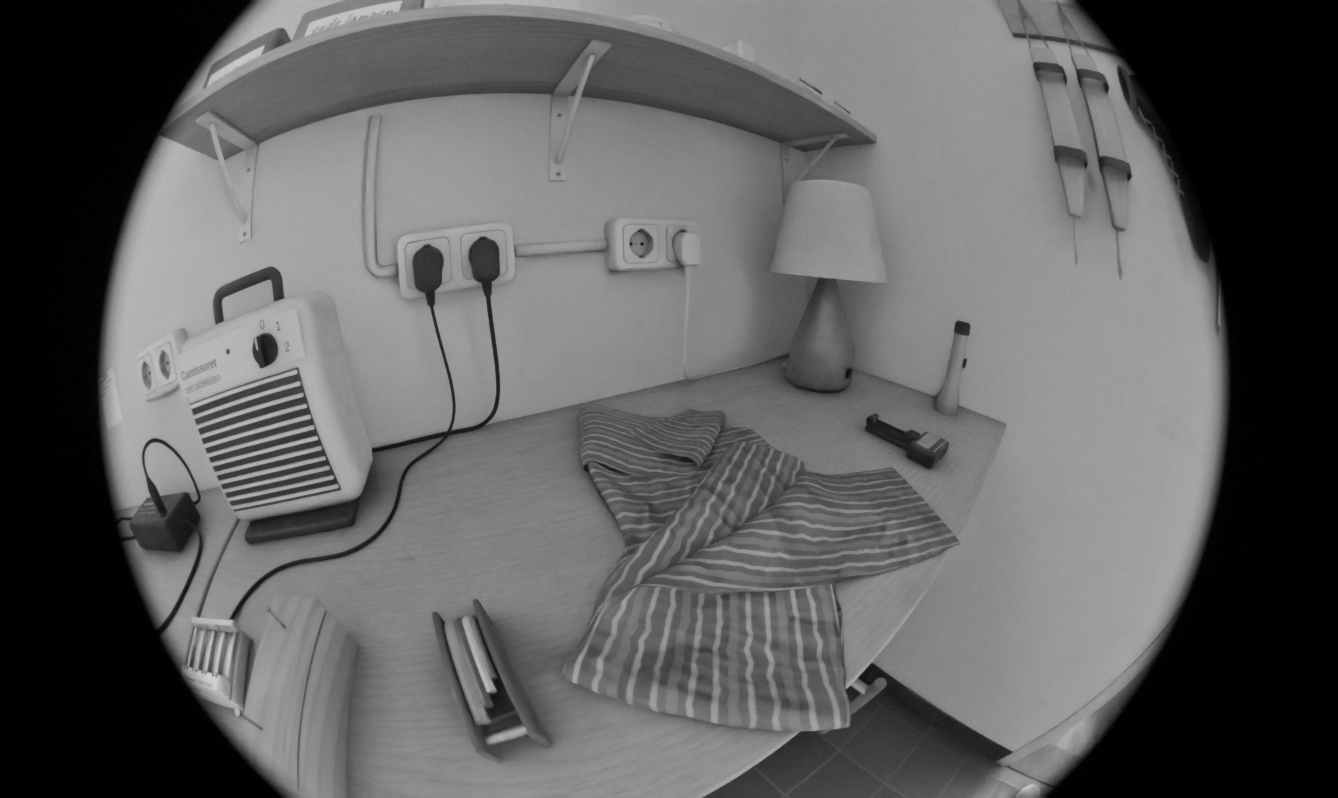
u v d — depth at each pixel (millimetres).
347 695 90
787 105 411
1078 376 279
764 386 604
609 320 538
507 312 452
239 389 154
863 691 191
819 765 462
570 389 538
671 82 363
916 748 399
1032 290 334
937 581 541
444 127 316
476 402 463
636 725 128
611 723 128
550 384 518
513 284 445
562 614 202
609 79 346
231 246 180
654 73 336
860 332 665
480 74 270
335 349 257
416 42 162
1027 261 329
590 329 526
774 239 668
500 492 331
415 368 401
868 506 290
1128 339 179
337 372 257
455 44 192
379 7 111
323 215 266
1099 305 224
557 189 432
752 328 705
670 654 169
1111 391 220
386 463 362
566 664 154
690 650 173
